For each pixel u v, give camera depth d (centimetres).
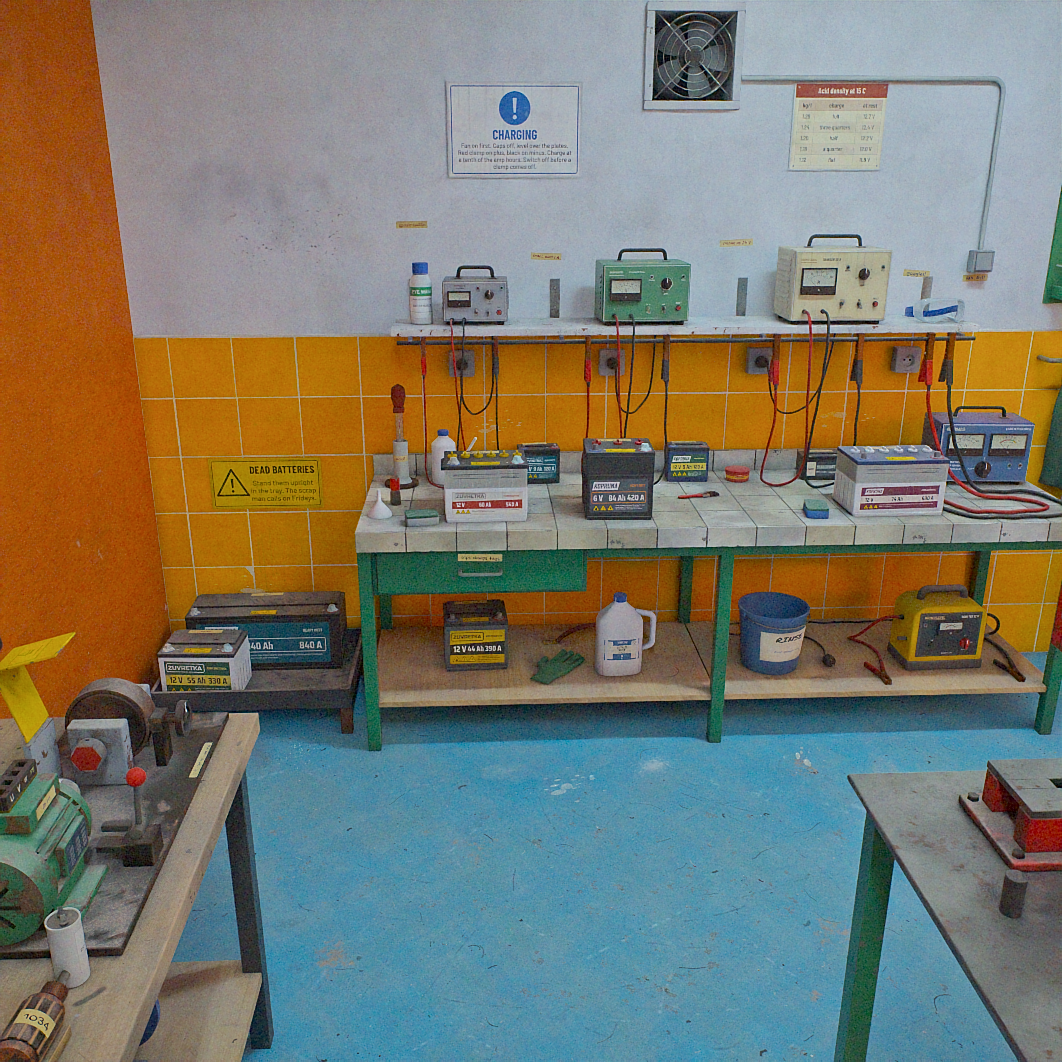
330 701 328.0
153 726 171.1
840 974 233.7
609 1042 215.6
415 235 329.0
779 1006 224.8
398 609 371.7
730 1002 225.9
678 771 312.7
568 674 336.1
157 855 150.1
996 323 347.2
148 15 304.5
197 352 337.6
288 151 318.9
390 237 328.9
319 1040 216.1
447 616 337.8
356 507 358.0
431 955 239.5
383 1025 219.9
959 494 330.8
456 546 299.0
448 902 256.8
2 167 244.8
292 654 350.5
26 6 259.4
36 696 160.9
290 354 339.3
